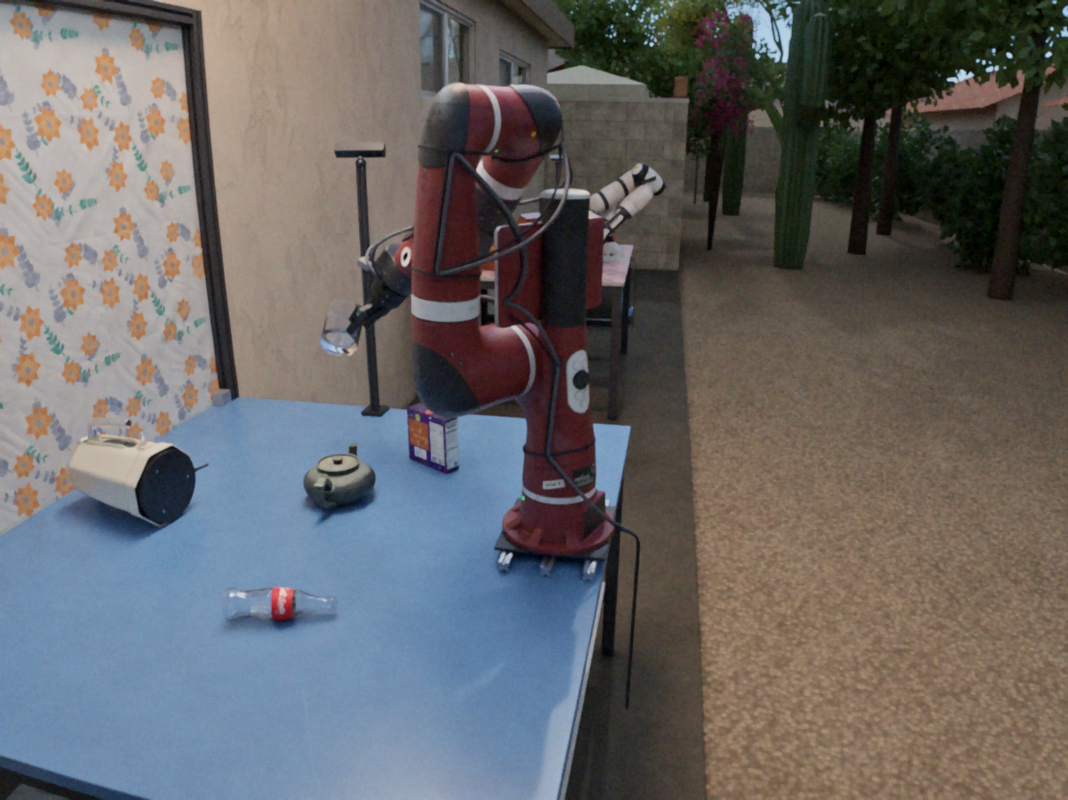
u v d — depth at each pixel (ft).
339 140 9.908
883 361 17.063
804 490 10.717
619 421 13.013
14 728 2.926
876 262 31.375
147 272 5.749
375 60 10.867
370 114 10.877
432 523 4.796
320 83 9.190
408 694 3.299
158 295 5.911
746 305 22.489
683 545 9.094
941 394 14.869
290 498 5.080
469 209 3.543
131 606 3.832
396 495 5.157
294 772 2.839
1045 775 5.609
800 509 10.163
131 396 5.675
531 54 22.952
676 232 26.963
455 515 4.902
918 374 16.147
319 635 3.680
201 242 6.414
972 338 19.318
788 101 27.210
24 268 4.517
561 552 4.288
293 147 8.667
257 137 7.849
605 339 18.160
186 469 4.768
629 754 5.928
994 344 18.781
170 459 4.617
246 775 2.808
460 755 2.963
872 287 25.833
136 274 5.621
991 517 9.896
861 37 27.105
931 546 9.192
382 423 6.427
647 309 21.334
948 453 12.003
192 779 2.766
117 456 4.540
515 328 4.182
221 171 7.240
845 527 9.681
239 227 7.669
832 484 10.905
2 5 4.051
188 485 4.805
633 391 14.532
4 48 4.125
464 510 4.969
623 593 8.123
